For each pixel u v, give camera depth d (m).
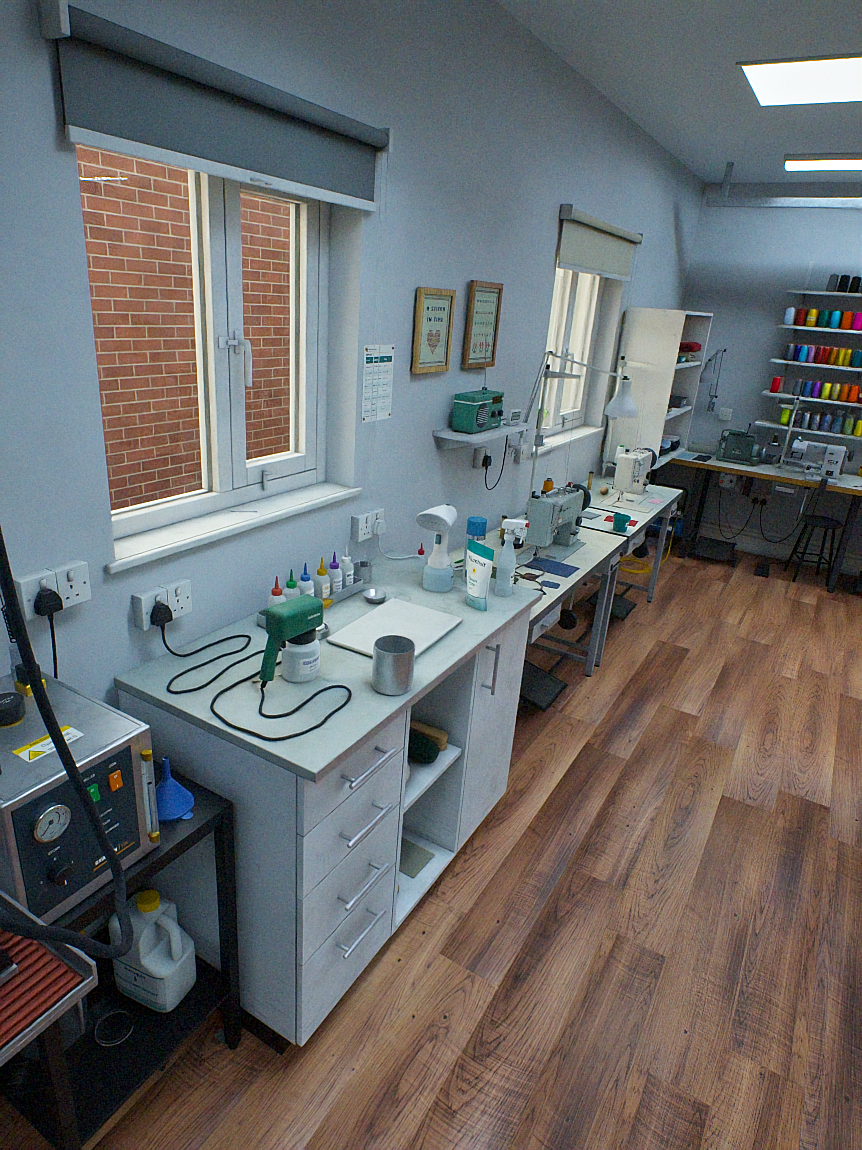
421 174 2.229
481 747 2.279
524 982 1.997
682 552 5.552
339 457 2.325
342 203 1.912
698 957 2.117
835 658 4.090
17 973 0.949
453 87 2.261
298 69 1.703
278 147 1.685
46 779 1.120
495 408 2.791
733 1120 1.693
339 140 1.855
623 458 3.896
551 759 2.985
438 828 2.312
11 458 1.341
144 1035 1.568
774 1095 1.755
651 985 2.017
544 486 3.471
